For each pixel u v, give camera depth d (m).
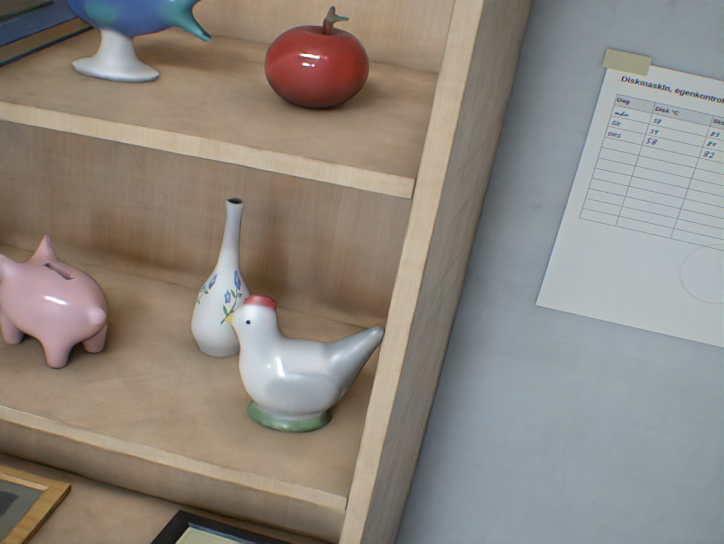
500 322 1.094
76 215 1.147
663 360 1.069
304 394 0.895
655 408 1.099
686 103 0.933
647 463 1.136
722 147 0.944
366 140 0.764
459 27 0.642
